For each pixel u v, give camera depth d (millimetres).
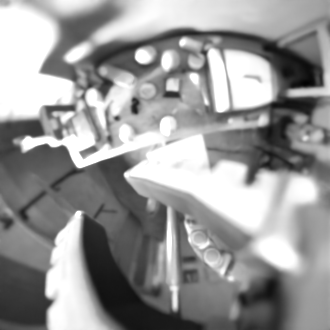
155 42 227
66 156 1051
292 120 616
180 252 206
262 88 227
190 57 247
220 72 231
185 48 237
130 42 207
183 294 791
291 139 737
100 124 421
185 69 276
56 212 701
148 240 3191
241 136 1246
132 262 1595
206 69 279
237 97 270
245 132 1206
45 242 273
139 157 1510
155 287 1903
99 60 242
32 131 379
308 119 358
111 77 273
